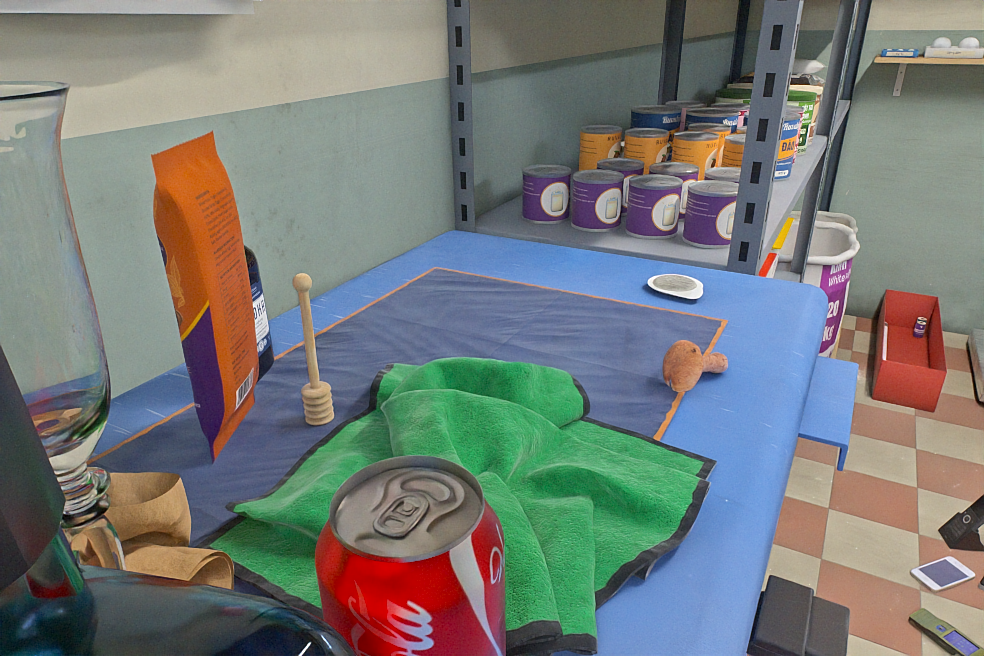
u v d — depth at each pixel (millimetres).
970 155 2425
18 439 108
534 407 451
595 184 984
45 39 496
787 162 1280
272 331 621
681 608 328
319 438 461
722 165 1116
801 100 1448
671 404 494
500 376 457
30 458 111
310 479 405
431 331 614
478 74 1030
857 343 2598
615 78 1553
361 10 780
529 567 323
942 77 2379
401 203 921
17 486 108
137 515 324
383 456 437
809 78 2053
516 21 1100
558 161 1360
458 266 771
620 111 1627
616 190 994
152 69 572
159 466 435
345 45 768
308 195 763
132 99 562
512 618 304
